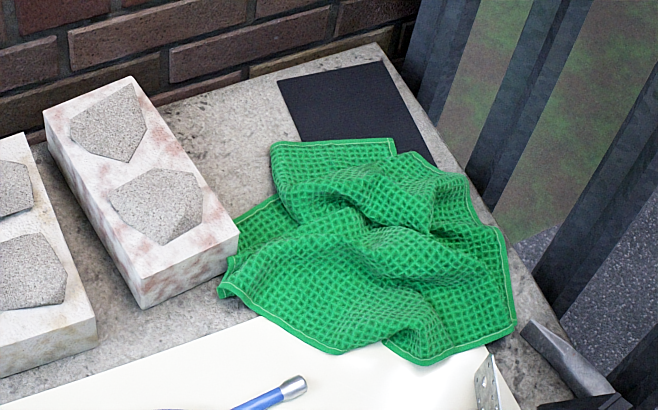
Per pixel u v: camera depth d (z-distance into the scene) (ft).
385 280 2.887
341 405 2.646
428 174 3.119
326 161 3.139
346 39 3.894
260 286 2.844
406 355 2.725
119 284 2.912
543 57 2.790
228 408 2.651
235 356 2.753
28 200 2.819
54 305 2.635
